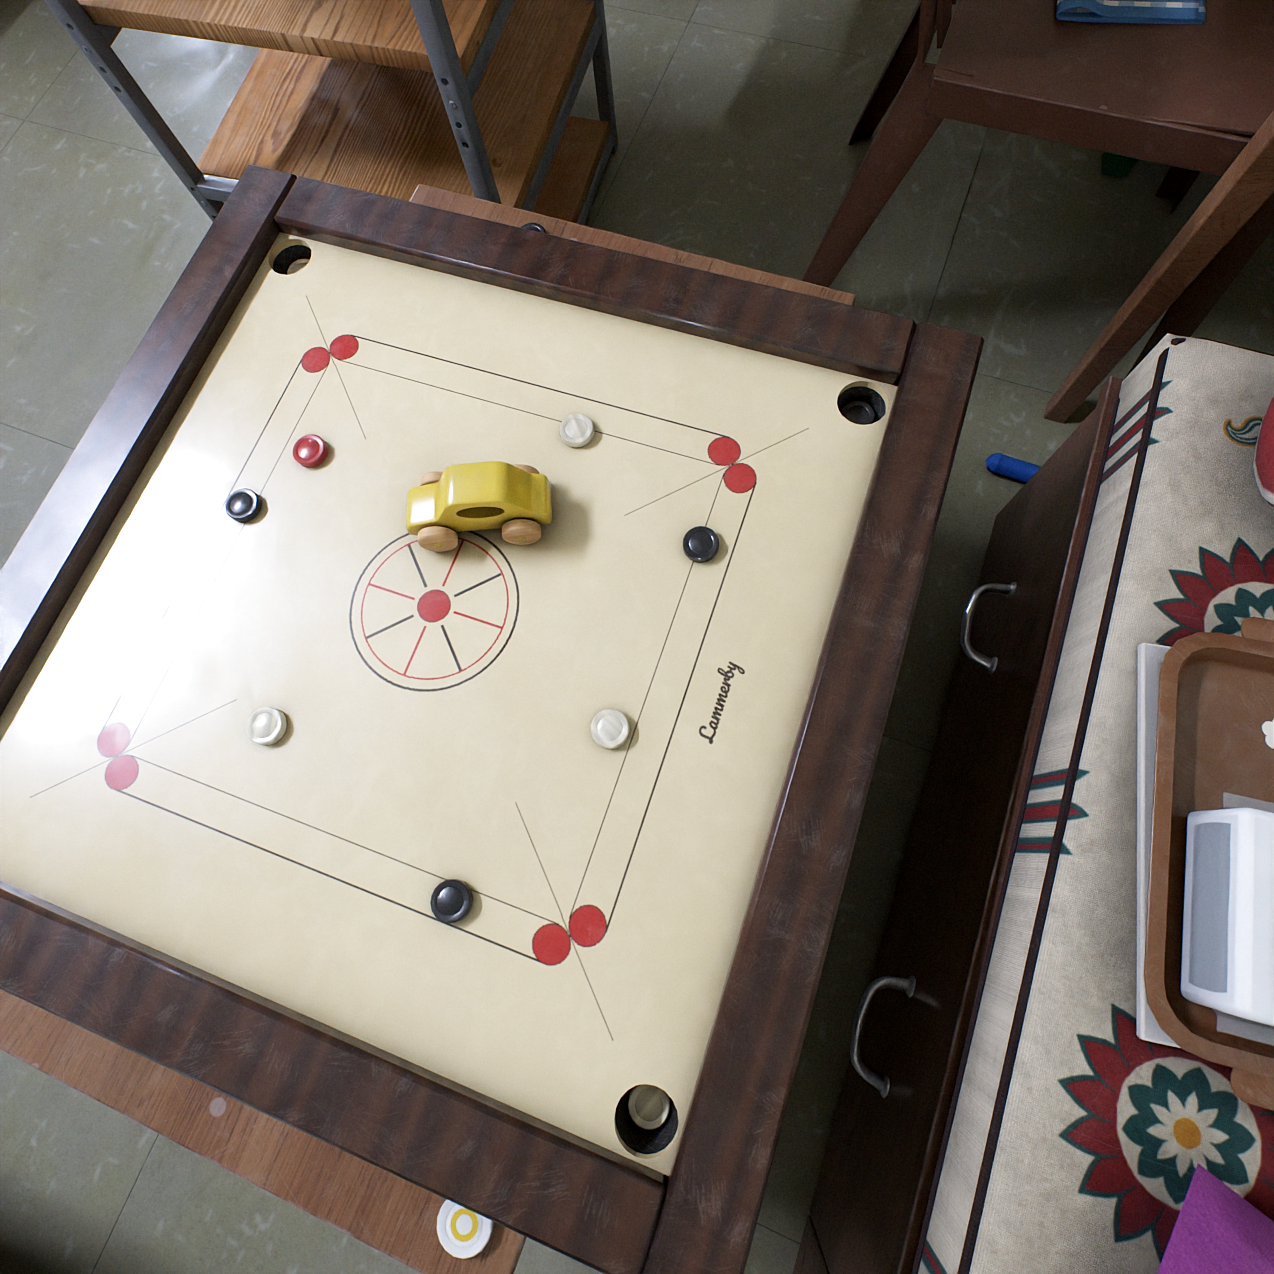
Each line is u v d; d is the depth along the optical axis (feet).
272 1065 1.671
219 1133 1.810
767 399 2.141
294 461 2.192
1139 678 1.829
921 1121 2.012
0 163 4.745
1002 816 2.101
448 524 1.991
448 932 1.782
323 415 2.232
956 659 3.399
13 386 4.226
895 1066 2.334
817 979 1.650
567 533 2.063
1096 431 2.404
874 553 1.921
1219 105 2.451
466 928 1.782
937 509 1.946
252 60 4.855
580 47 3.563
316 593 2.064
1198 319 3.066
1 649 2.017
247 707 1.982
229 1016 1.707
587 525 2.066
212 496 2.178
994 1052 1.747
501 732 1.914
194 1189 2.997
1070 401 3.543
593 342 2.239
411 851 1.843
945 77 2.587
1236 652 1.754
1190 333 3.135
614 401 2.175
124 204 4.569
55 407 4.163
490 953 1.762
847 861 1.715
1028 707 2.183
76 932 1.786
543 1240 1.539
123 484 2.173
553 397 2.193
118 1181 3.024
